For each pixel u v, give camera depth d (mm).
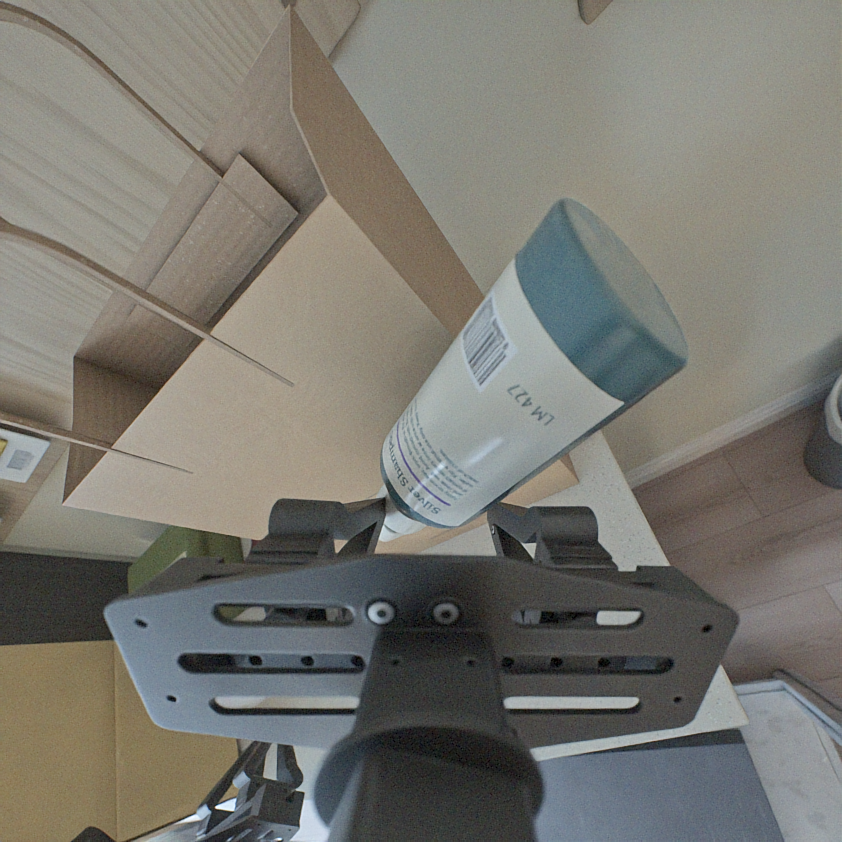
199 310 226
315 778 61
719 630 94
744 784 716
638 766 810
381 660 81
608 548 320
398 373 172
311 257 119
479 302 249
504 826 55
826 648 861
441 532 381
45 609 593
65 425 414
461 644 86
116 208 270
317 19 221
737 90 322
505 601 88
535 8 251
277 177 180
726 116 337
